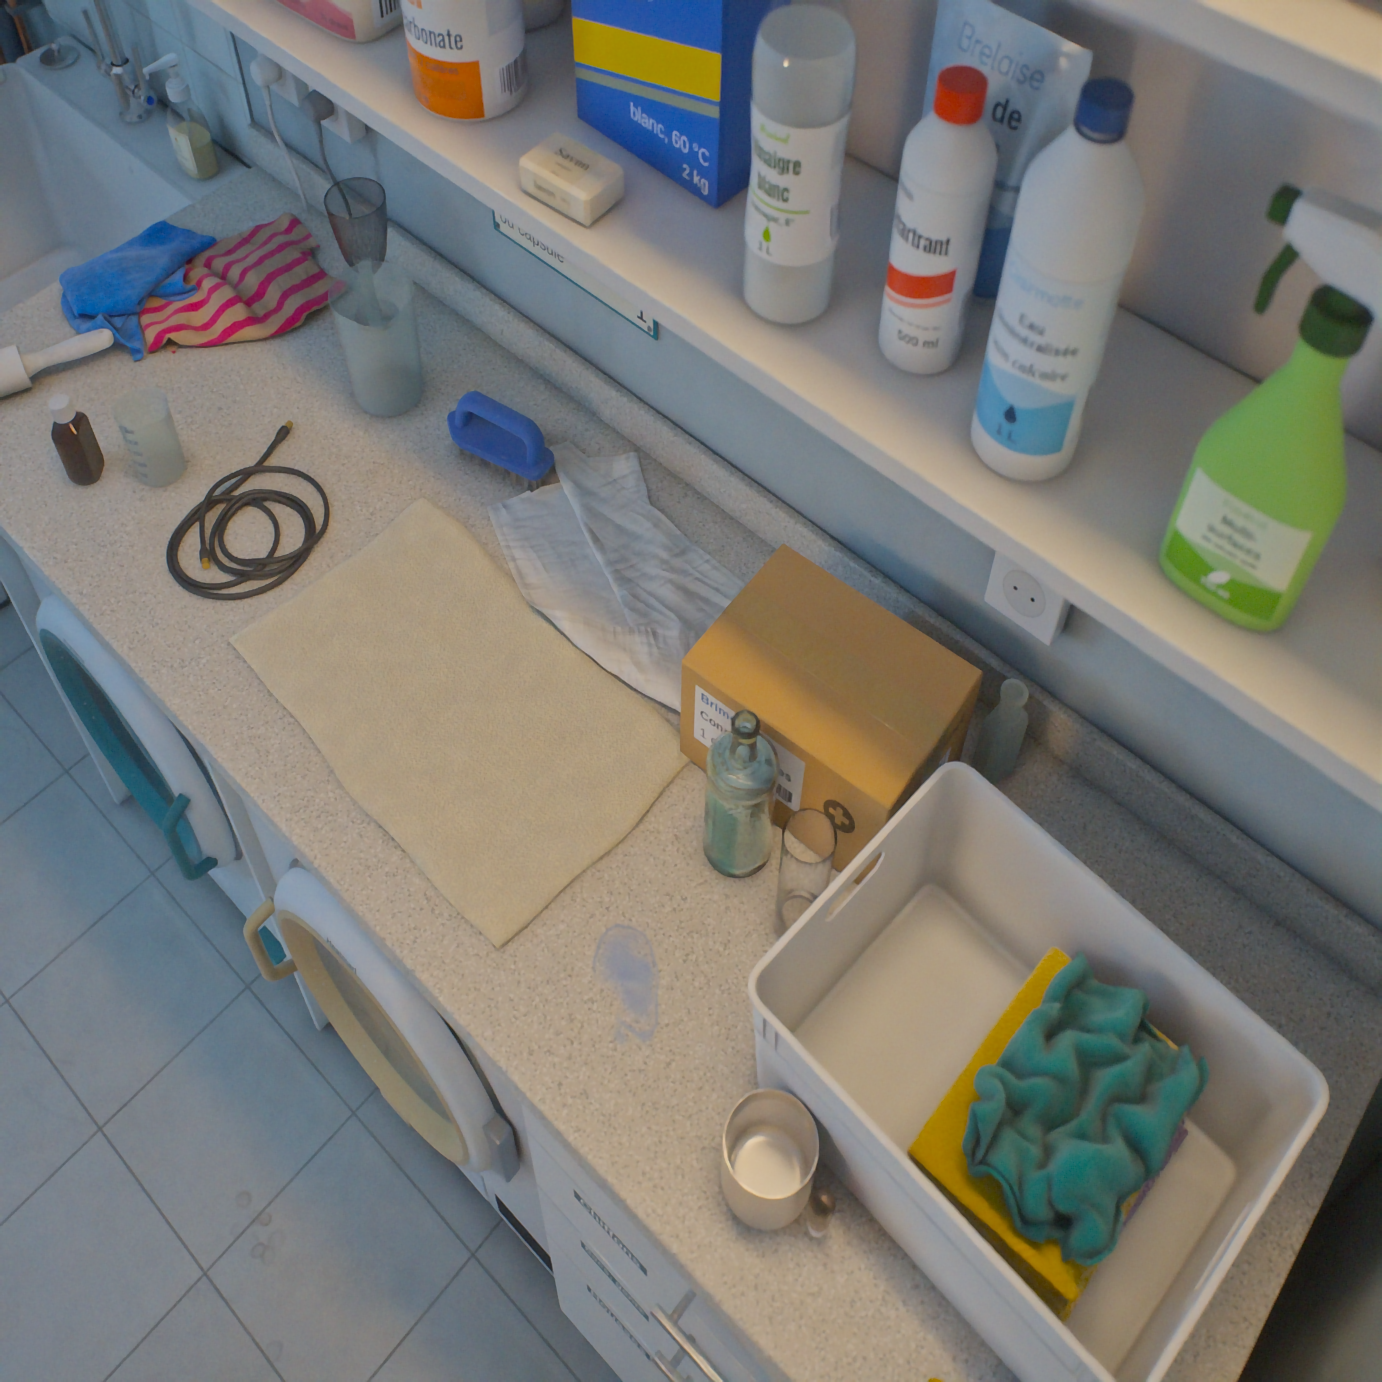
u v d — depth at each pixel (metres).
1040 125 0.985
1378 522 0.961
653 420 1.653
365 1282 1.992
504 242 1.712
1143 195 0.839
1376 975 1.272
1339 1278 1.283
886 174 1.208
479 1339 1.949
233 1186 2.070
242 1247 2.018
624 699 1.471
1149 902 1.341
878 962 1.294
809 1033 1.251
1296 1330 1.334
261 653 1.500
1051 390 0.914
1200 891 1.349
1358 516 0.964
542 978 1.282
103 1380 1.910
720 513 1.645
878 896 1.248
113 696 1.807
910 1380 1.083
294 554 1.577
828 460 1.478
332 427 1.723
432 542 1.602
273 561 1.571
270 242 1.924
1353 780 0.844
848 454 1.449
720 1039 1.249
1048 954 1.183
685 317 1.083
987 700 1.473
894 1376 1.085
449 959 1.292
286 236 1.941
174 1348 1.935
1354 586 0.924
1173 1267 1.134
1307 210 0.735
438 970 1.285
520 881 1.337
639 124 1.187
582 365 1.709
